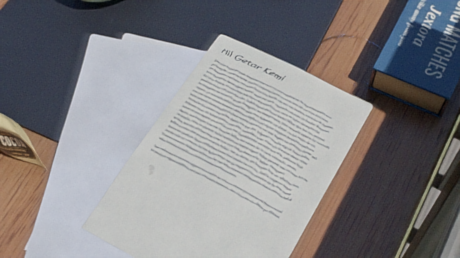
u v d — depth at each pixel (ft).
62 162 1.792
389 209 1.727
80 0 2.060
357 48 1.974
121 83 1.905
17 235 1.708
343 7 2.050
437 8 1.914
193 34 1.990
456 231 1.297
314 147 1.813
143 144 1.806
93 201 1.742
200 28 2.001
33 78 1.923
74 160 1.792
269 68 1.921
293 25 2.001
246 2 2.046
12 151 1.754
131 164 1.777
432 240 2.256
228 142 1.805
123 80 1.910
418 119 1.855
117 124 1.839
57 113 1.865
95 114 1.857
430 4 1.922
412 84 1.796
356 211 1.725
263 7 2.036
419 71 1.811
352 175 1.775
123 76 1.917
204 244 1.677
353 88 1.907
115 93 1.889
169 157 1.785
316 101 1.878
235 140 1.807
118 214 1.721
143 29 2.002
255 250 1.672
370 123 1.851
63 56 1.959
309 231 1.701
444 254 1.277
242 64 1.928
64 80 1.918
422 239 2.286
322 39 1.981
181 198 1.729
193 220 1.703
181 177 1.755
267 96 1.875
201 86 1.893
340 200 1.741
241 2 2.046
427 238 2.263
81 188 1.759
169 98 1.878
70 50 1.969
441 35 1.868
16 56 1.962
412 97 1.846
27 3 2.058
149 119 1.846
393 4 2.052
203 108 1.857
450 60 1.827
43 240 1.697
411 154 1.802
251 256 1.665
